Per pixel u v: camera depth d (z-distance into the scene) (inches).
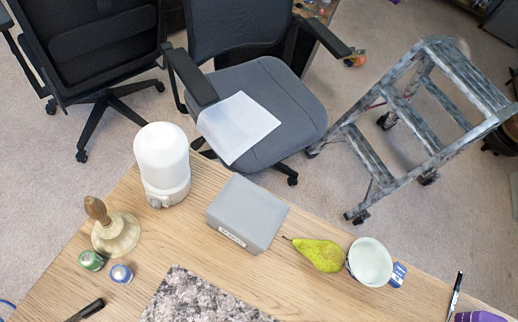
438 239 57.49
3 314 35.56
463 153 73.53
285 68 46.48
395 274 19.94
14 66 58.05
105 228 15.90
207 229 19.62
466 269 55.03
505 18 113.28
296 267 19.50
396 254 53.71
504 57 114.15
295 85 44.93
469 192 66.50
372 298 19.37
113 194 19.47
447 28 113.99
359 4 105.85
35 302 15.04
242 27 39.34
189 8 30.60
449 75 38.08
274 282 18.67
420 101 81.22
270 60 46.73
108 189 48.78
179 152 15.36
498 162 75.12
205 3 32.72
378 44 92.84
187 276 17.66
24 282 38.43
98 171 50.08
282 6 39.04
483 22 121.22
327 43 38.86
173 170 15.87
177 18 71.08
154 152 14.65
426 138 42.21
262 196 18.81
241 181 19.07
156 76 64.76
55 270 16.19
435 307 19.87
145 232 18.62
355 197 58.70
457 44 108.05
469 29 120.01
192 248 18.74
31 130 51.24
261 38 43.16
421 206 61.08
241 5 36.59
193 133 58.65
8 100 53.42
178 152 15.31
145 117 58.25
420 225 58.40
